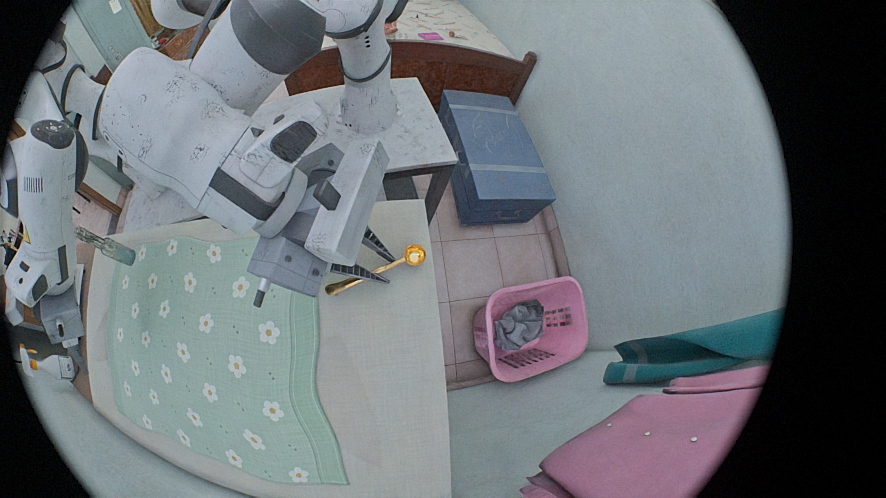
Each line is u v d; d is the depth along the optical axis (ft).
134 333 0.837
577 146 3.000
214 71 0.408
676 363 0.761
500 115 3.744
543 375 2.503
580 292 2.710
